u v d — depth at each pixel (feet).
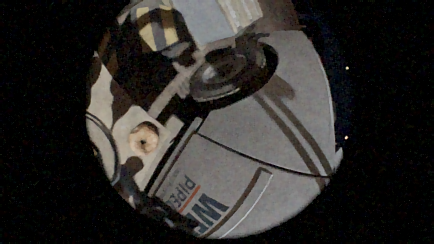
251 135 1.570
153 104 3.141
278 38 3.069
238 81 2.503
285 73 1.986
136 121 0.734
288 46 2.525
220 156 1.557
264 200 0.863
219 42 4.873
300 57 2.039
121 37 1.044
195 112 4.490
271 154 1.247
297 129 1.255
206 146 1.785
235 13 2.463
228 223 0.759
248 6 2.953
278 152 1.214
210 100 2.696
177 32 2.354
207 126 2.087
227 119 1.976
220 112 2.164
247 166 1.282
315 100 1.316
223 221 0.815
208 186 1.295
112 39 0.897
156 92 3.167
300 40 2.460
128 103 0.668
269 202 0.812
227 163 1.435
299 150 1.069
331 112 1.071
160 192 1.449
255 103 1.907
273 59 4.905
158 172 3.354
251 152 1.402
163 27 2.031
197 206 1.098
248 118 1.785
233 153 1.500
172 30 2.233
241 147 1.522
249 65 2.726
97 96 0.423
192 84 3.480
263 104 1.811
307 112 1.302
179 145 2.114
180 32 2.416
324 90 1.286
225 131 1.833
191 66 4.012
